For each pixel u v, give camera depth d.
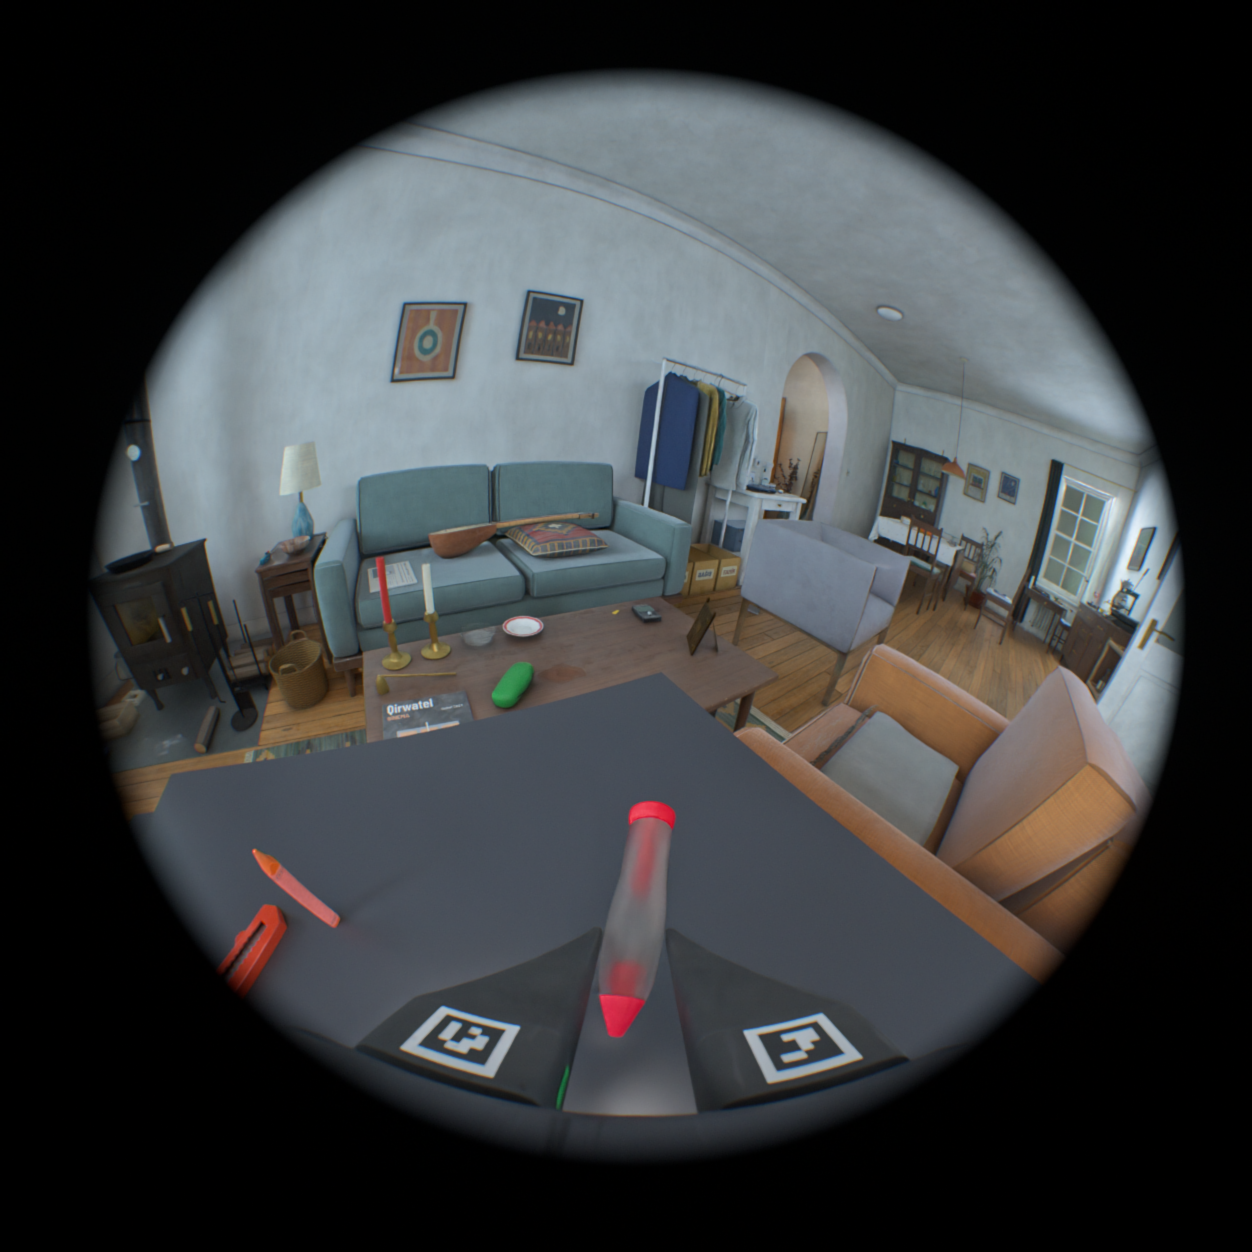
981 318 1.517
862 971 0.149
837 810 0.454
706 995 0.060
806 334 3.018
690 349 2.461
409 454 1.779
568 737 0.374
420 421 1.727
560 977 0.071
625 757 0.359
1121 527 1.905
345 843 0.202
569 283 1.743
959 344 2.163
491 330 1.678
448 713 0.760
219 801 0.165
